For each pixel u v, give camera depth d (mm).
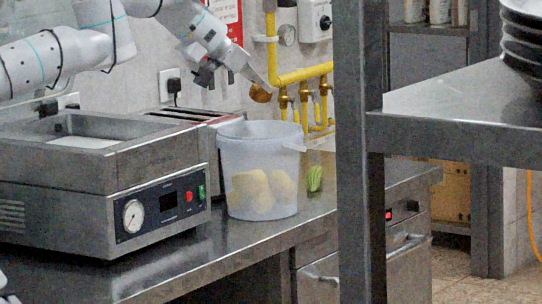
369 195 1116
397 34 8236
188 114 3855
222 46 3516
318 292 3658
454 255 6257
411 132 1083
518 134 1035
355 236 1126
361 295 1134
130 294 3077
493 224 5887
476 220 5926
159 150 3341
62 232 3300
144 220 3318
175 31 3472
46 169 3289
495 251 5906
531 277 5940
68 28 3112
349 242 1131
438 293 5784
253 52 4453
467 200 6247
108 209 3218
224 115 3836
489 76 1221
